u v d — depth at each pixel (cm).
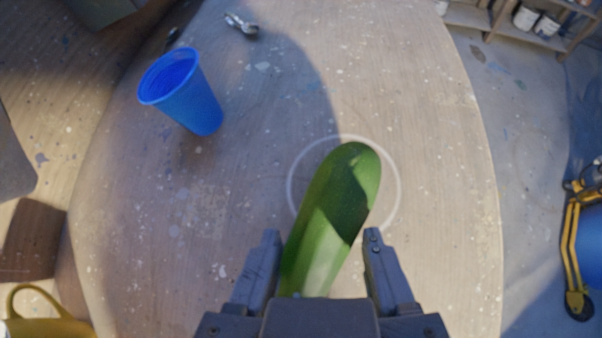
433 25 24.8
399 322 6.5
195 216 20.6
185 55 18.2
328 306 5.4
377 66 23.3
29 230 18.4
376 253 11.7
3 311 12.6
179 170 22.8
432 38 23.9
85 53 24.7
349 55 24.5
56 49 19.6
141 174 23.8
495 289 13.6
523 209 87.4
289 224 18.9
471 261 14.9
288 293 13.4
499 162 98.9
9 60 13.5
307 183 19.9
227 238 19.3
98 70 28.0
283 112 23.0
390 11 27.0
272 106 23.5
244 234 19.2
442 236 16.2
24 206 17.9
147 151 24.9
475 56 126.4
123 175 24.4
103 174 25.4
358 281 16.3
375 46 24.5
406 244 16.6
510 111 107.4
